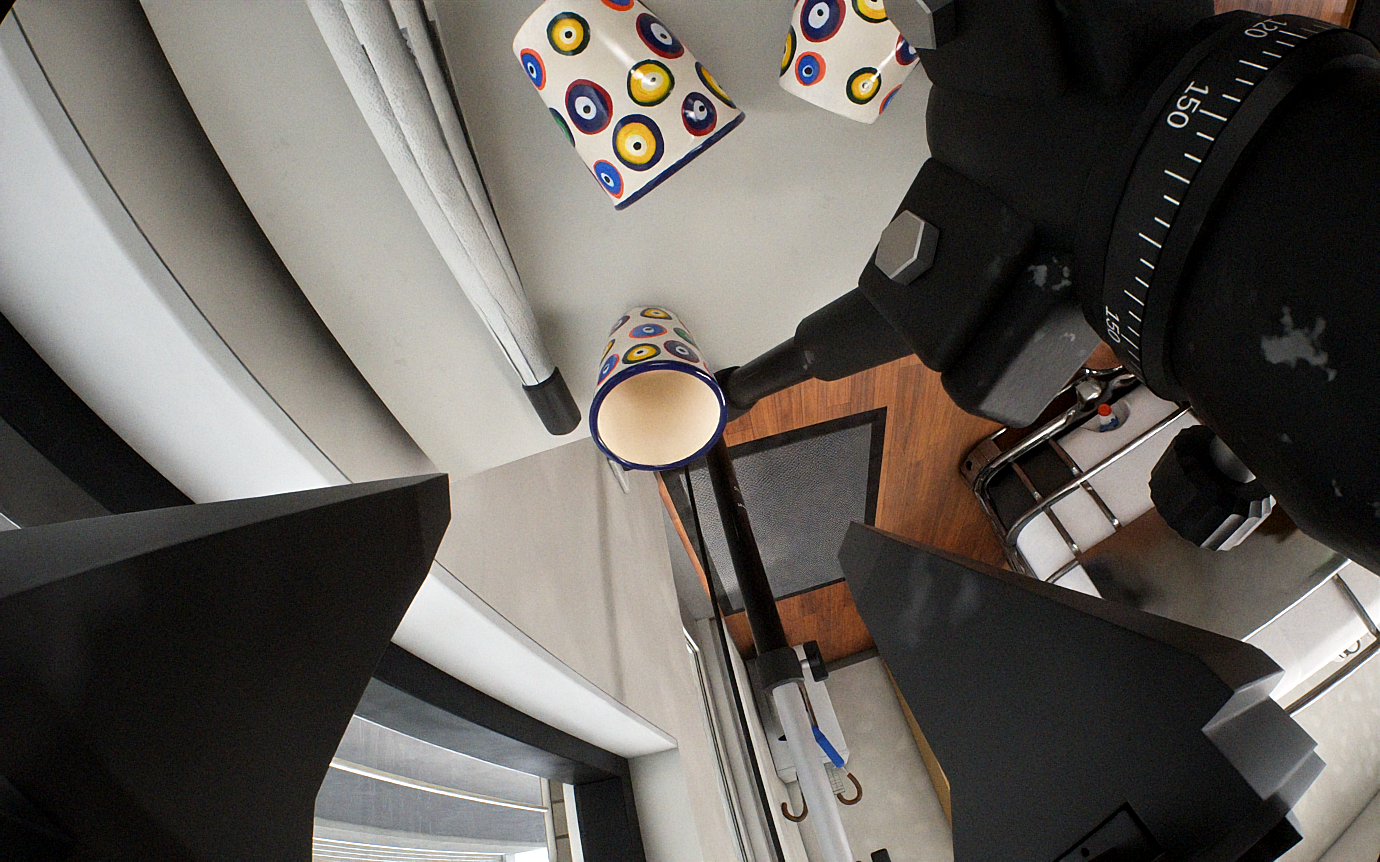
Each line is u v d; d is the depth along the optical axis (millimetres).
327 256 124
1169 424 1210
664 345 161
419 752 2715
